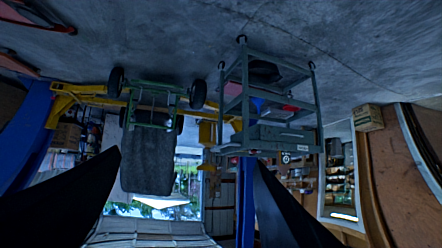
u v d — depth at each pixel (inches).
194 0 41.87
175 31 53.68
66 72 72.51
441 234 82.17
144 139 81.84
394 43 50.65
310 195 157.13
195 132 188.48
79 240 2.61
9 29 52.56
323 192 142.37
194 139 224.30
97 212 2.87
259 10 44.63
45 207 2.05
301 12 43.02
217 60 70.26
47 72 73.25
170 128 78.99
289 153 53.30
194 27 52.34
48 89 80.11
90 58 62.89
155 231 219.33
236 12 46.16
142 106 94.77
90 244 166.68
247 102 48.79
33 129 74.70
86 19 44.97
